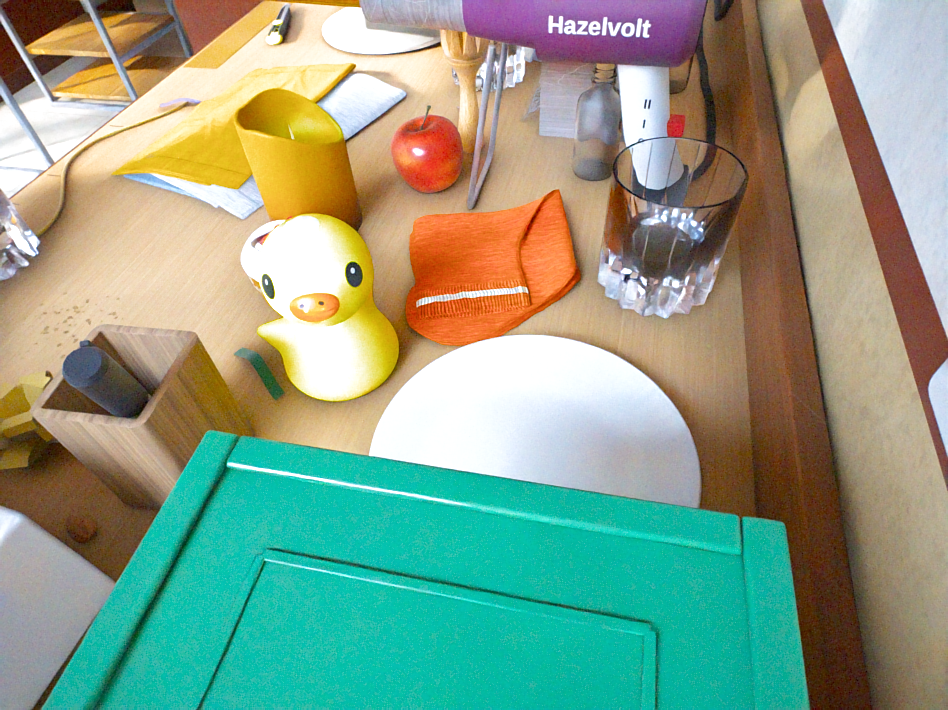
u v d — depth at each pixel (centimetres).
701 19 34.9
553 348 37.7
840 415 27.8
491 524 15.5
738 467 33.3
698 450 34.2
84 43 257.6
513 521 15.5
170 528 15.5
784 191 40.1
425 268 45.1
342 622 14.1
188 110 66.2
